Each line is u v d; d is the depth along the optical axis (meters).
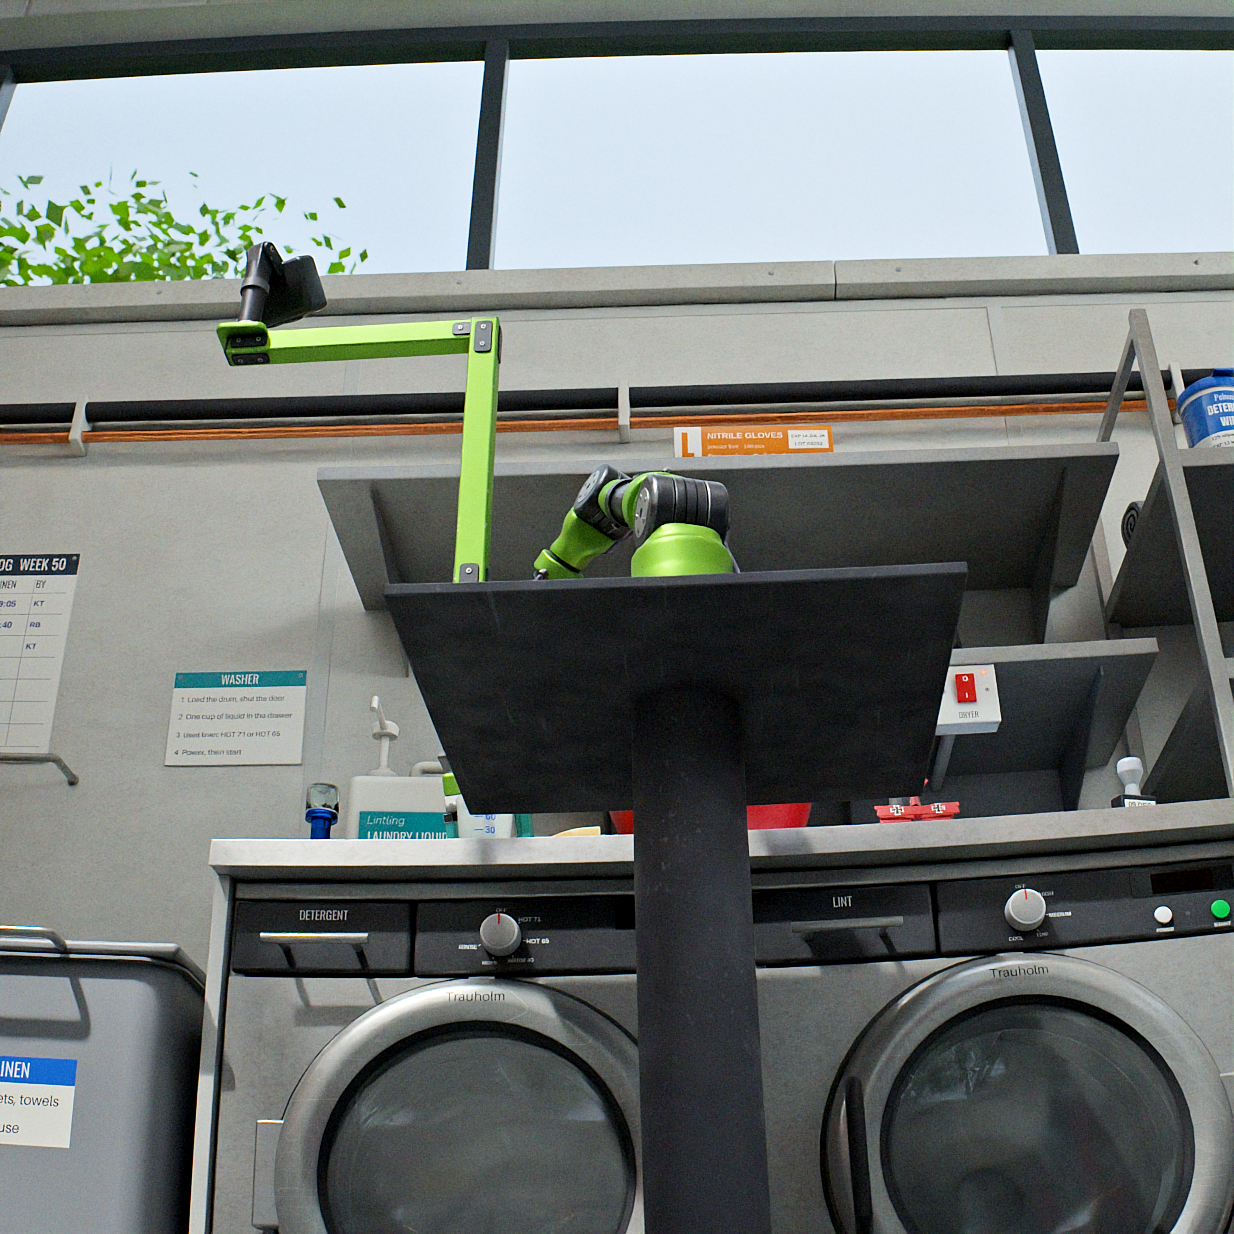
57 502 2.827
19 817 2.463
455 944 1.823
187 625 2.699
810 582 1.457
